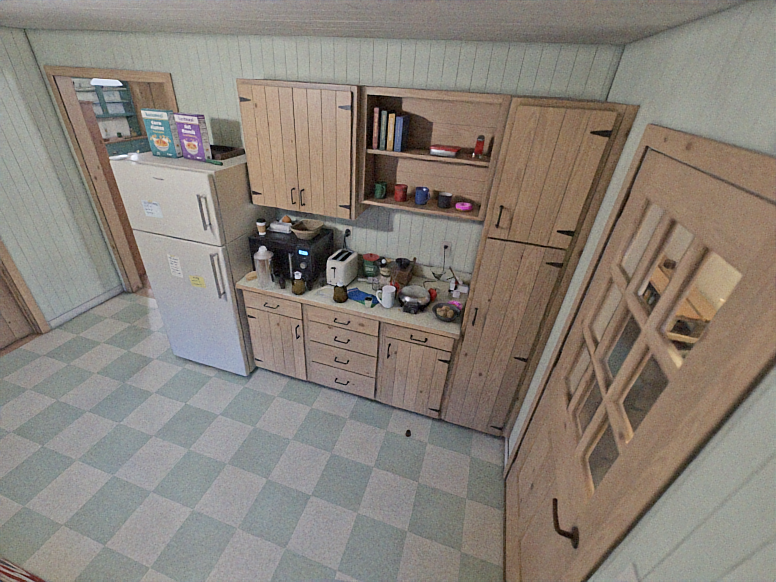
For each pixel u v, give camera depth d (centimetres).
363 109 201.4
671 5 91.8
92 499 207.8
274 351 276.4
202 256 239.0
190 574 179.3
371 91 195.5
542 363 201.0
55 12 172.0
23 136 287.9
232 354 282.0
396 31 171.5
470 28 149.3
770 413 56.9
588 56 179.9
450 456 242.8
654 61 133.5
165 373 295.7
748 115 76.5
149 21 186.7
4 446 233.4
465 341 215.5
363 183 223.0
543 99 146.5
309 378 282.2
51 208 317.0
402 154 209.1
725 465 63.4
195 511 204.9
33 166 298.3
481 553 193.6
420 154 207.6
